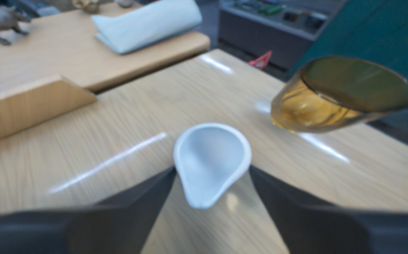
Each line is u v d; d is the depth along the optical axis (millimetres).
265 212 127
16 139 175
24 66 248
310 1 1196
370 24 688
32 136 177
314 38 897
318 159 154
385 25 657
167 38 290
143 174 148
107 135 176
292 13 1001
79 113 197
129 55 262
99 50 274
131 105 203
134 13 238
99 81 224
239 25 1237
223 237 118
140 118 190
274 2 1223
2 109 149
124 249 55
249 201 132
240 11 1183
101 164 155
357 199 131
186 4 260
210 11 2164
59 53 270
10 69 244
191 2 264
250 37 1243
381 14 643
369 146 161
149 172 149
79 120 190
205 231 120
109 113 196
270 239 116
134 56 260
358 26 721
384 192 134
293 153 158
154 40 272
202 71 245
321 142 165
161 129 179
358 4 670
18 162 158
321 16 919
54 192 140
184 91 218
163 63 266
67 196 137
